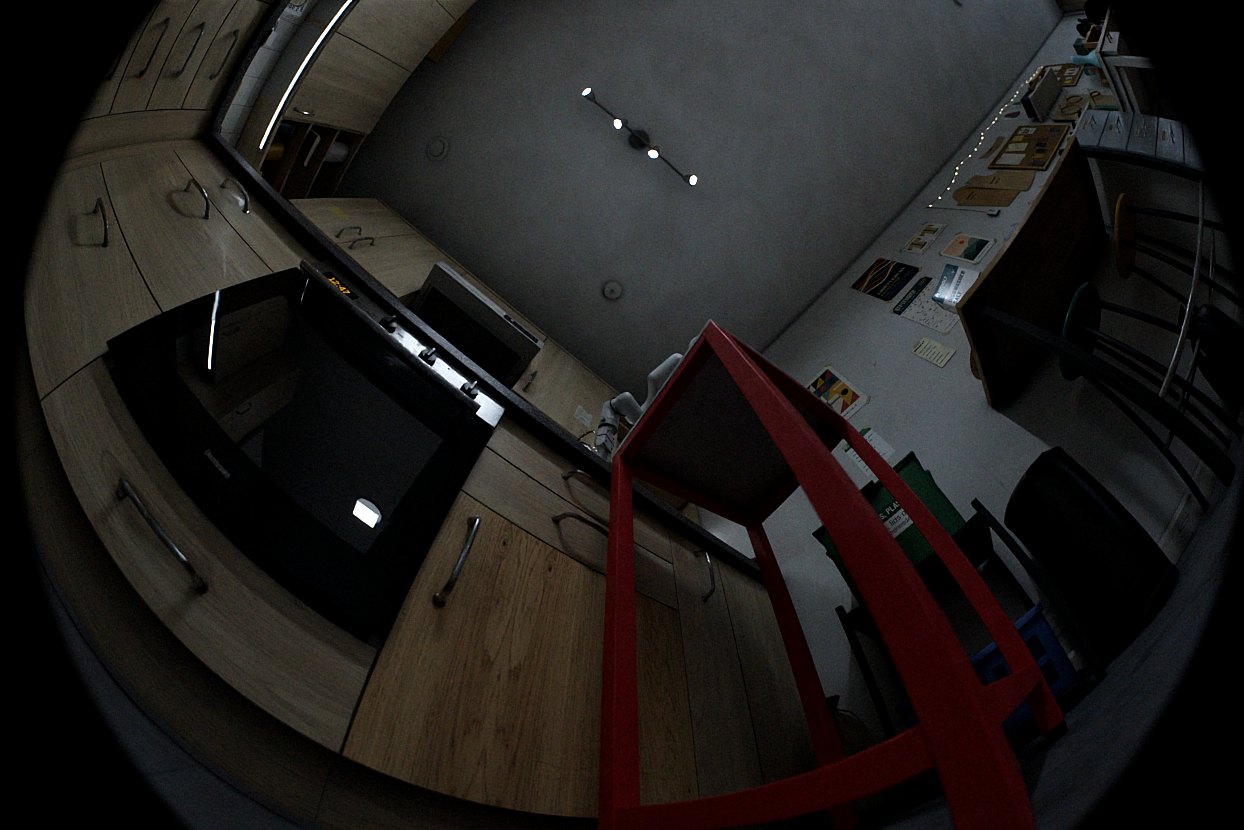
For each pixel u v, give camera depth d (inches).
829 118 66.36
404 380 24.70
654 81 64.35
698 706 22.04
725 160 73.14
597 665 20.01
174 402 8.76
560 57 60.75
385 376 23.36
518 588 20.73
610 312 89.87
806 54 58.45
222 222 16.47
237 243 17.45
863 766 4.52
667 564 34.28
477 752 11.06
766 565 32.34
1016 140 43.09
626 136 70.72
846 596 38.08
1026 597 18.47
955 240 54.10
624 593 20.51
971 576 14.78
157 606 4.14
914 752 3.82
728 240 81.94
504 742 12.33
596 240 81.85
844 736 19.53
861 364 61.70
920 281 58.50
